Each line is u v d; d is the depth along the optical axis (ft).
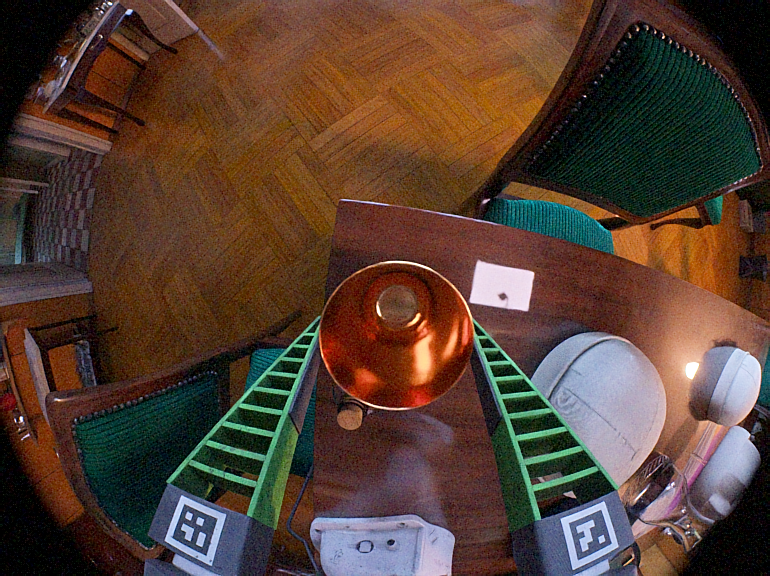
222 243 3.373
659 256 3.061
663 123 0.500
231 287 3.422
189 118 3.216
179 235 3.399
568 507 0.764
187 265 3.433
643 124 0.568
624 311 0.751
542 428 0.284
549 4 2.651
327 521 0.863
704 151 0.456
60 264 3.572
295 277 3.364
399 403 0.436
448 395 0.804
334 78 3.089
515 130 3.052
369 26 2.963
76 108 1.801
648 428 0.425
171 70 3.118
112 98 2.693
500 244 0.756
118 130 3.281
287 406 0.286
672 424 0.780
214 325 3.491
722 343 0.718
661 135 0.561
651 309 0.742
